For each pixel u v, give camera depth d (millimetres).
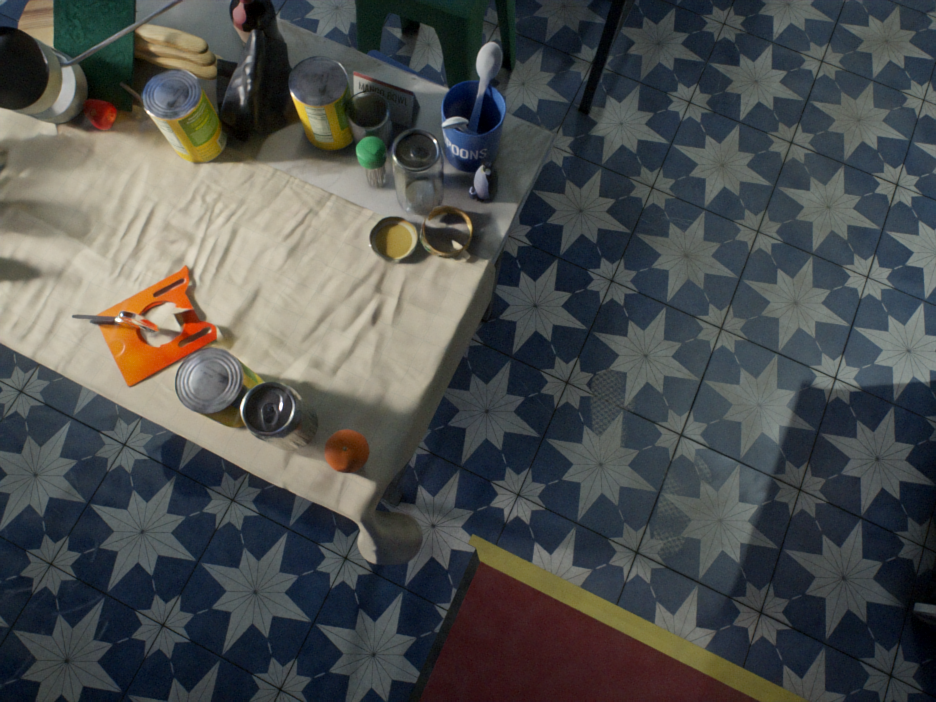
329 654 1409
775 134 1783
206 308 845
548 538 1481
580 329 1621
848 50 1863
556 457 1532
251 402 700
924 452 1544
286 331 837
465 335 888
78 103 898
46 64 815
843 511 1504
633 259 1675
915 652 1422
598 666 1403
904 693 1399
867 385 1588
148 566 1456
